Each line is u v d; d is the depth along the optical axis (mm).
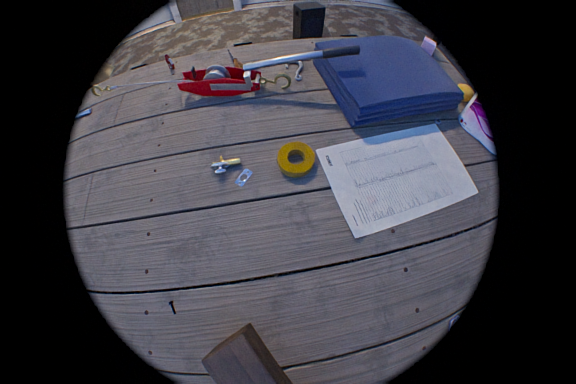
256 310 387
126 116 629
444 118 599
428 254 423
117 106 656
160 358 341
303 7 1433
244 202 501
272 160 535
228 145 565
